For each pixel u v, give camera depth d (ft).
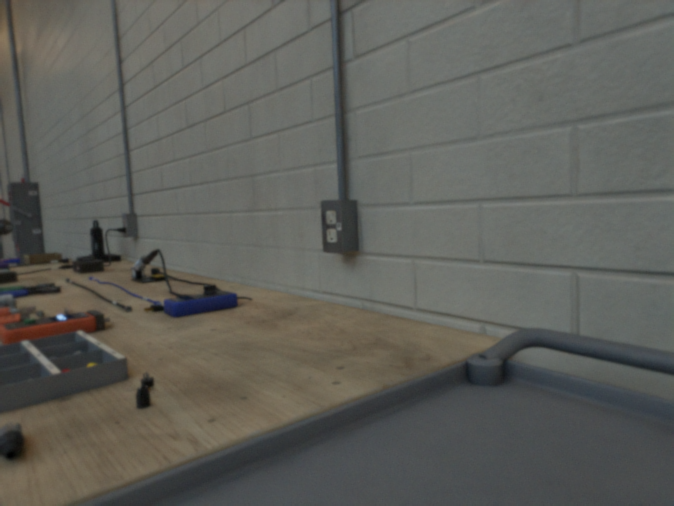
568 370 2.306
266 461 1.347
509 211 2.475
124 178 7.840
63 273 6.505
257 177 4.471
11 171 20.771
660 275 1.974
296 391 1.914
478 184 2.605
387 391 1.648
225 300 3.600
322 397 1.842
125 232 7.485
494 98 2.488
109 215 8.785
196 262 5.792
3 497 1.284
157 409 1.801
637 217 2.021
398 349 2.414
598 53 2.087
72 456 1.481
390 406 1.650
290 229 4.106
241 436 1.558
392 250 3.162
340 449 1.409
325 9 3.491
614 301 2.119
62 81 10.917
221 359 2.376
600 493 1.159
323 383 1.988
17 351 2.506
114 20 7.288
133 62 6.961
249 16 4.331
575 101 2.176
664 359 1.600
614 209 2.086
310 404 1.781
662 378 2.002
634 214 2.028
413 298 3.052
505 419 1.560
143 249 7.381
